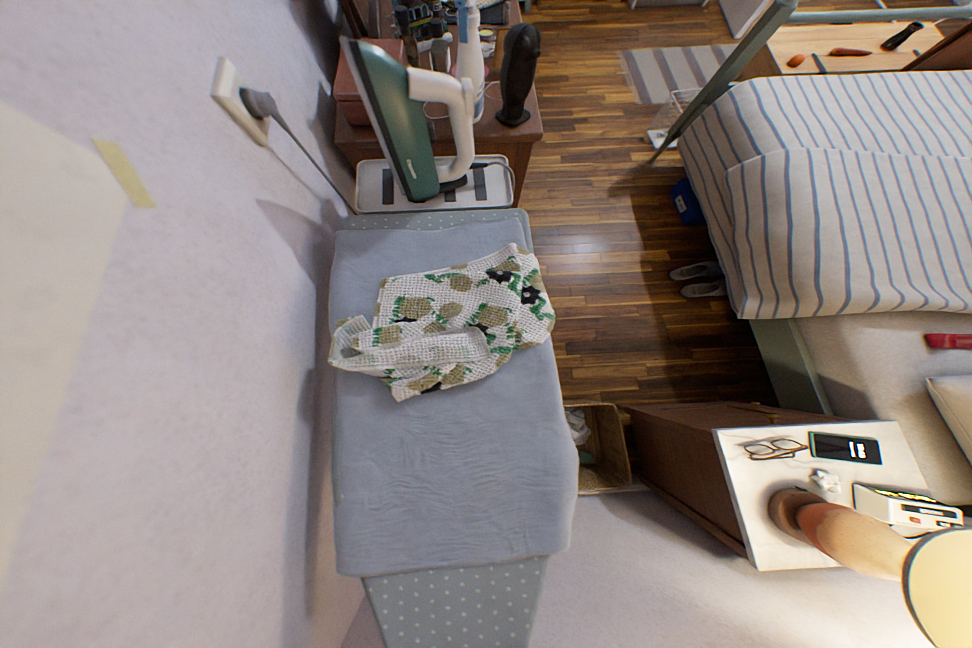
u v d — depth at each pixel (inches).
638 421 42.37
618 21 77.89
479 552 15.68
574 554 29.00
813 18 37.72
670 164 64.64
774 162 38.57
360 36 26.68
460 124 17.25
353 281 20.00
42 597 7.33
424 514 16.20
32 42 8.00
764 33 38.85
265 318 16.03
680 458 33.92
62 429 7.93
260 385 15.24
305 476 18.35
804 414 34.15
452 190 22.75
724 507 28.16
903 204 35.21
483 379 18.27
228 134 14.56
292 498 16.96
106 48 9.71
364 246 20.87
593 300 55.70
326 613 19.32
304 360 19.31
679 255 58.34
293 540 16.74
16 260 7.36
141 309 10.07
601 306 55.36
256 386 14.96
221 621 11.99
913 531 25.18
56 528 7.67
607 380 51.48
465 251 20.79
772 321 40.74
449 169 21.47
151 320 10.36
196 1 13.37
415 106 15.56
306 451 18.67
